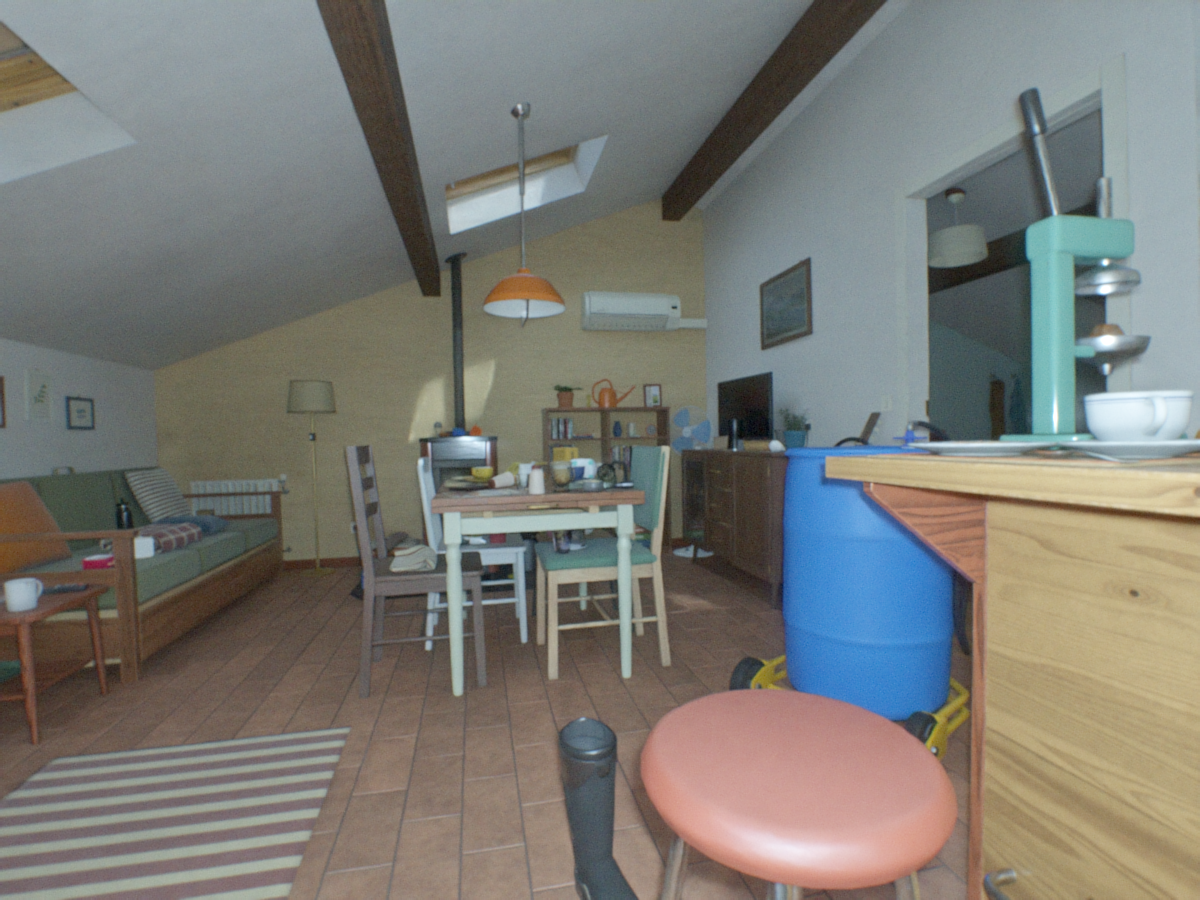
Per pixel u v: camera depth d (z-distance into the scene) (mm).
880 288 2873
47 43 1416
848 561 1739
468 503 2118
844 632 1750
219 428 4293
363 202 2960
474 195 3916
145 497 3504
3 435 2790
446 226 3726
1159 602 741
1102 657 814
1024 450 773
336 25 1554
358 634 2895
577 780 1155
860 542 1721
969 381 5667
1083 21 1846
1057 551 879
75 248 2327
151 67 1623
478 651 2257
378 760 1736
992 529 994
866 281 2975
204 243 2718
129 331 3343
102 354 3508
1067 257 917
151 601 2478
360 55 1683
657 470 2410
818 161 3349
